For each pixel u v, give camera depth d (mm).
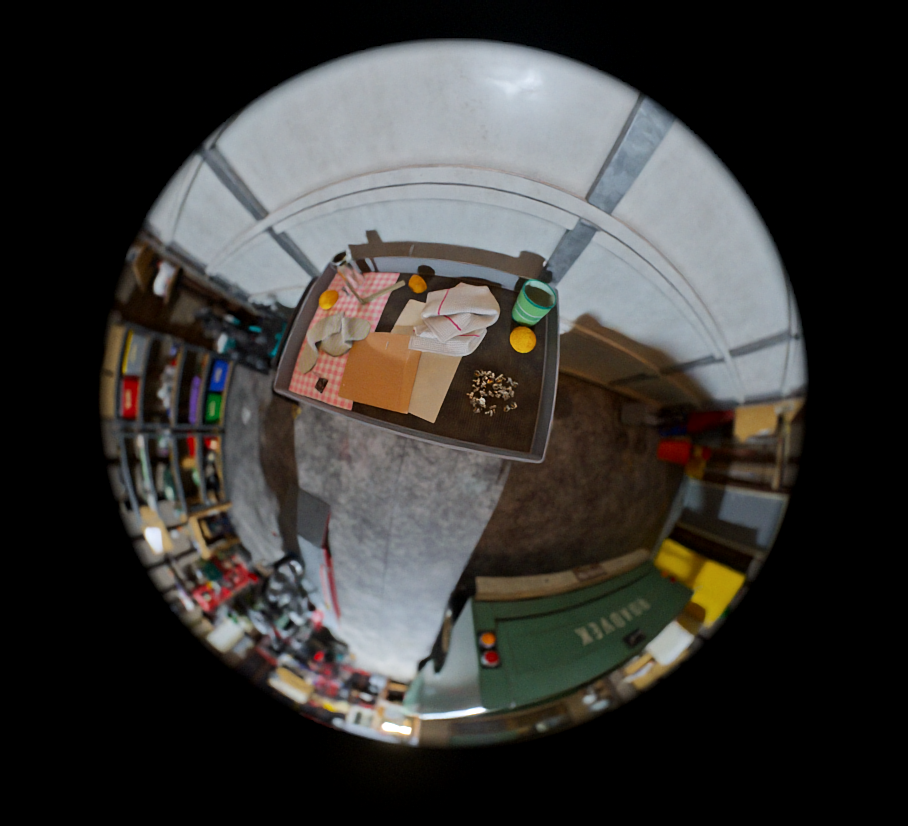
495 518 1104
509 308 428
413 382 395
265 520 1022
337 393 397
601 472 1136
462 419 391
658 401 1067
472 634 319
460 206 297
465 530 1091
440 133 100
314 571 827
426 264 407
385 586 984
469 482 1145
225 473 1063
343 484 1130
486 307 380
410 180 212
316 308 429
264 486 1088
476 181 206
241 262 361
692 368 403
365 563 1023
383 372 394
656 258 177
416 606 945
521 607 461
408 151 143
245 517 992
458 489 1138
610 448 1163
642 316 408
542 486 1134
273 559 925
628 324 491
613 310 471
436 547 1067
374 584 983
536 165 141
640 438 1168
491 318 390
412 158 162
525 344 381
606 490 1110
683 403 816
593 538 1041
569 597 460
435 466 1160
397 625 868
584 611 320
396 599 956
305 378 402
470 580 1012
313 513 1026
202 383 746
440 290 418
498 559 1046
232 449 1123
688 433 1076
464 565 1040
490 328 420
